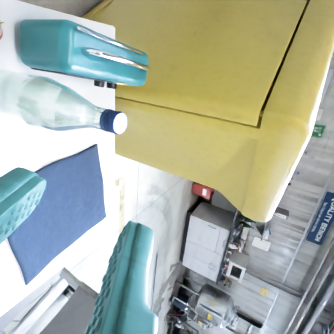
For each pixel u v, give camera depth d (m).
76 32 0.379
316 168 3.533
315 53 0.720
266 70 0.714
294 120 0.588
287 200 3.912
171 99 0.740
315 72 0.676
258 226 4.341
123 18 1.183
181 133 0.882
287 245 4.170
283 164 0.723
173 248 4.270
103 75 0.461
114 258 0.075
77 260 1.931
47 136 0.555
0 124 0.456
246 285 4.928
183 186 3.765
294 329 4.538
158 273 3.921
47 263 0.663
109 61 0.459
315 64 0.694
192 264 4.633
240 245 4.411
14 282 0.589
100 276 2.321
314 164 3.529
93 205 0.774
